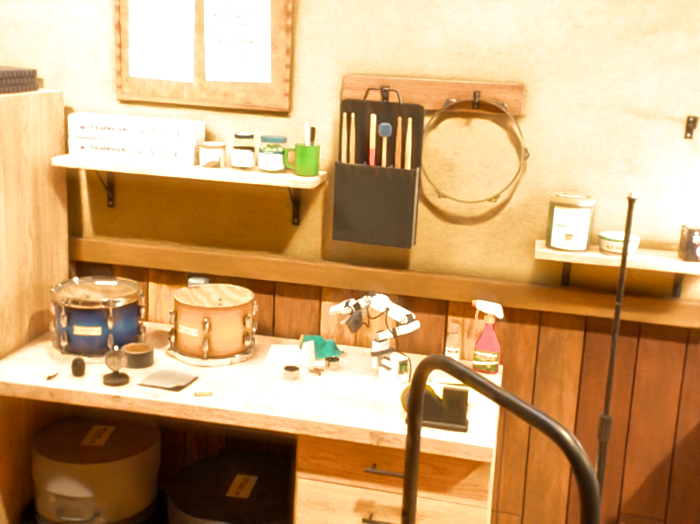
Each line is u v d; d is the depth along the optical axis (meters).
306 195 2.970
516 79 2.747
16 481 2.928
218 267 3.041
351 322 2.717
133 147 2.930
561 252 2.675
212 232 3.071
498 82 2.760
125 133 2.921
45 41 3.052
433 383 2.444
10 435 2.862
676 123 2.679
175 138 2.894
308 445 2.506
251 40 2.881
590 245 2.786
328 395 2.615
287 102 2.895
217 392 2.600
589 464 1.358
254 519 2.721
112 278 2.983
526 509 3.037
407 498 1.809
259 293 3.079
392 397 2.625
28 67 3.086
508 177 2.814
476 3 2.726
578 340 2.876
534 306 2.835
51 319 3.081
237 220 3.042
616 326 2.481
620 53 2.670
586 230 2.666
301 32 2.858
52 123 2.968
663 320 2.760
